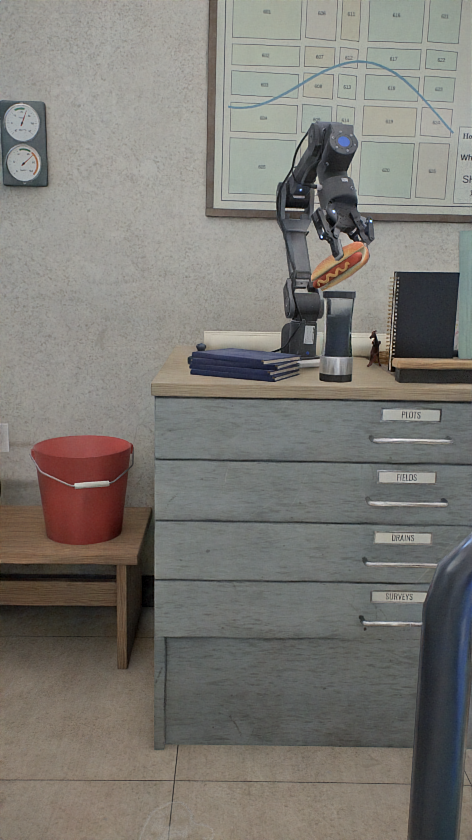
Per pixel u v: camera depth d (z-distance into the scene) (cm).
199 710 164.2
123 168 207.2
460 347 167.2
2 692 184.8
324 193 151.5
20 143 203.6
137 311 214.9
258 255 212.1
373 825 143.5
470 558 30.7
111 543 194.8
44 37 200.6
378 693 163.8
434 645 31.4
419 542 152.8
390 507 151.4
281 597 155.0
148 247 211.4
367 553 153.3
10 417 220.6
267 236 211.1
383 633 156.8
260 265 212.7
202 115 204.7
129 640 199.3
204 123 205.1
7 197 208.5
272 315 215.5
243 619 155.9
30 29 200.2
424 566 150.4
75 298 214.0
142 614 226.8
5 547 190.8
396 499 151.1
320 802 149.1
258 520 151.7
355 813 146.4
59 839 138.5
